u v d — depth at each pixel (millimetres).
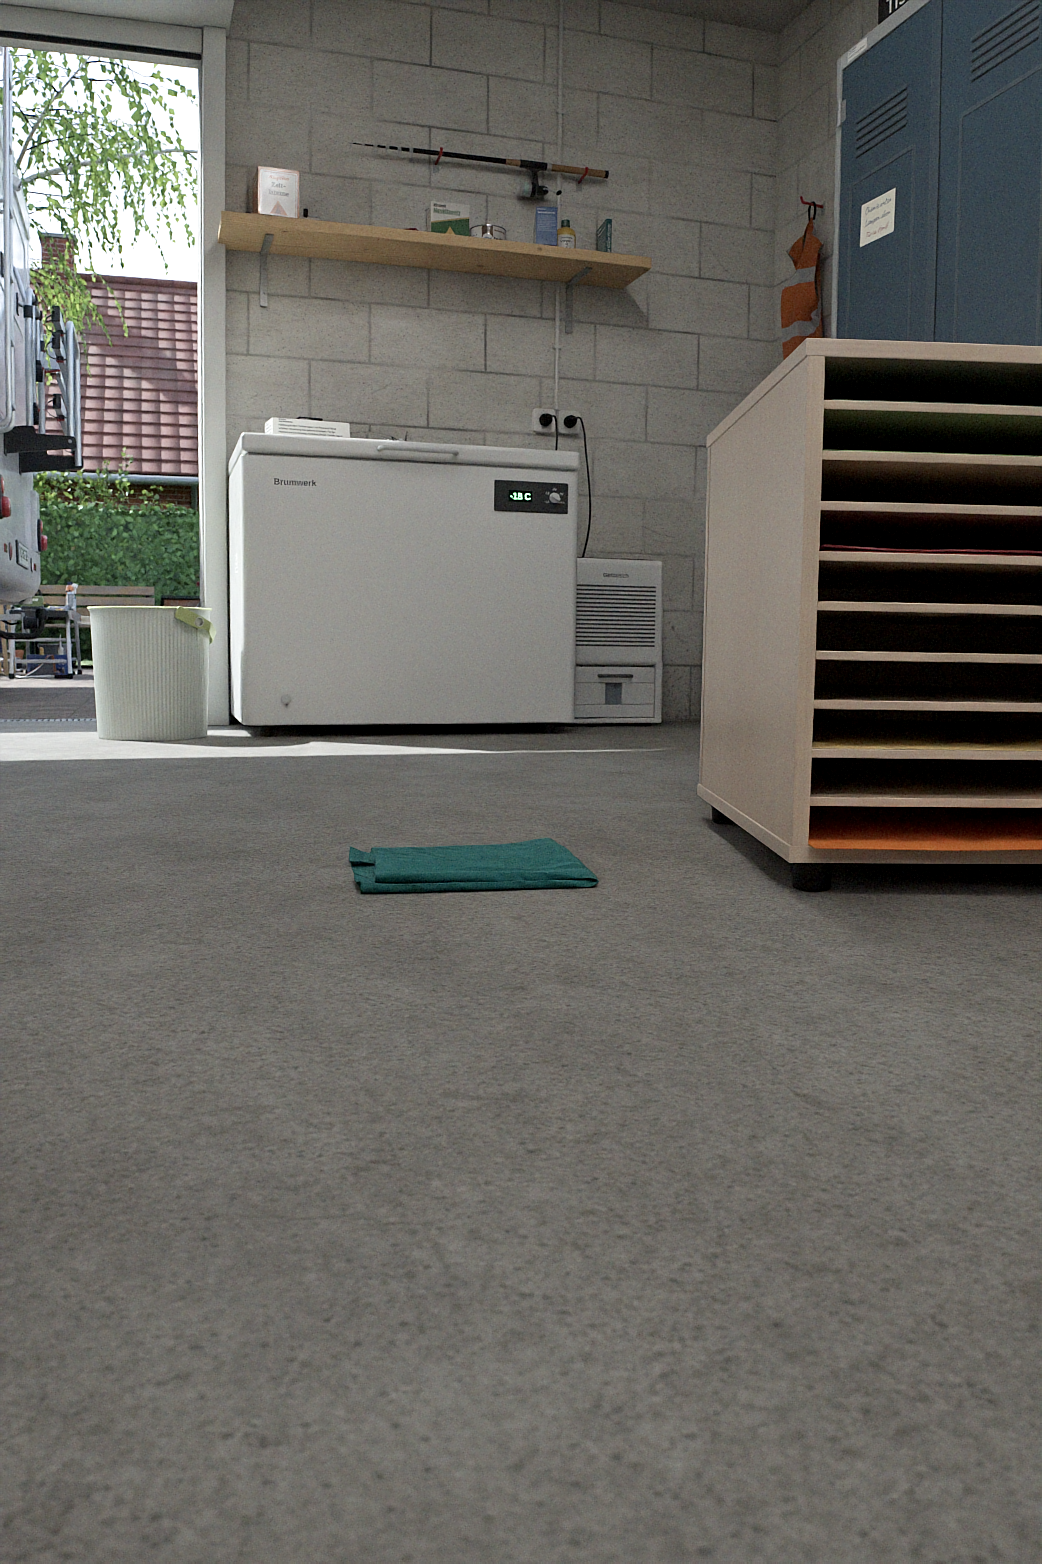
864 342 1240
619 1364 443
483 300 4051
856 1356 448
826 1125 672
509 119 4003
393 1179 598
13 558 5810
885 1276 507
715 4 4055
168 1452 388
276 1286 495
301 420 3472
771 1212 566
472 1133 657
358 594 3430
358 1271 508
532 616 3590
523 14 3973
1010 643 1863
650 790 2254
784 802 1336
